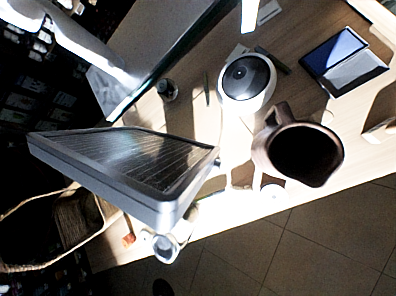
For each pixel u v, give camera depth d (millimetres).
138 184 140
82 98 1541
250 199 386
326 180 186
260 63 271
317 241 988
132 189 133
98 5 1195
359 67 296
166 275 1518
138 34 530
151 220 131
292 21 349
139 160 221
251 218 385
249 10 196
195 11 432
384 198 857
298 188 341
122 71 563
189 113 466
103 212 481
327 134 192
